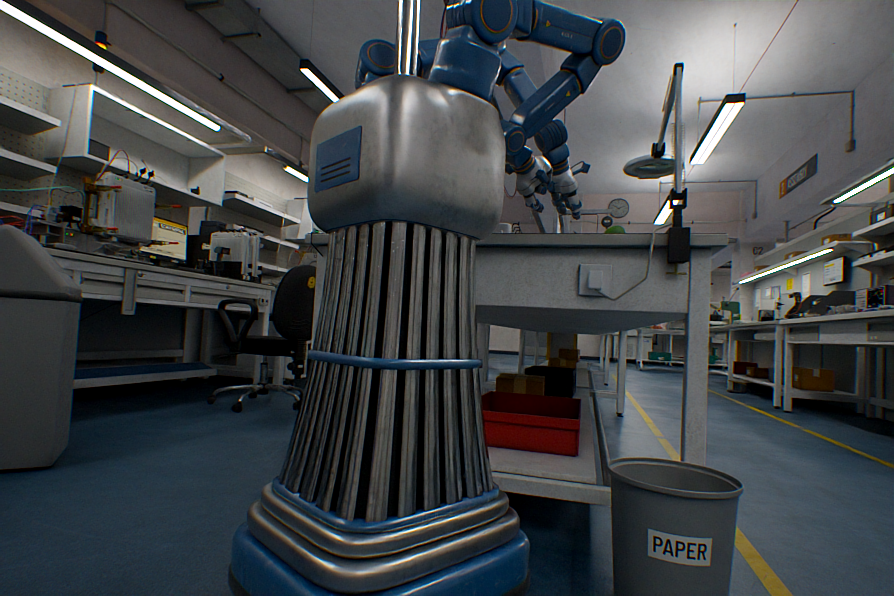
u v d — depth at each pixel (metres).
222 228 3.958
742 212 8.096
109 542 1.241
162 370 3.530
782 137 6.057
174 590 1.041
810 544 1.482
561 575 1.202
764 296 7.398
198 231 4.335
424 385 0.962
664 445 2.798
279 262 5.389
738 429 3.492
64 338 1.813
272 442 2.361
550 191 1.429
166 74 3.763
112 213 2.690
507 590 0.988
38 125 2.851
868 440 3.342
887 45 4.148
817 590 1.198
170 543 1.254
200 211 4.348
